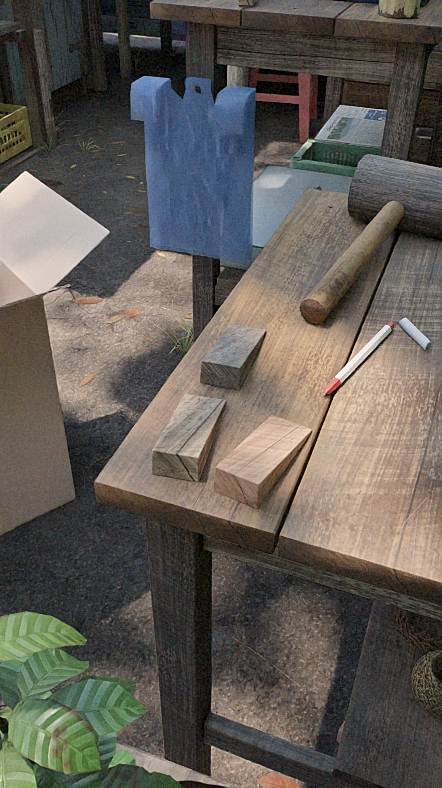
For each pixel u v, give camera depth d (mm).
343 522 512
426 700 769
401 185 843
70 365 1709
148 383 1656
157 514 536
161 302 1944
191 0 1252
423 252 848
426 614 562
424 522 512
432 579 473
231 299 756
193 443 546
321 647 1122
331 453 569
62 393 1623
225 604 1182
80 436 1508
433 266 820
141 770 315
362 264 766
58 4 3069
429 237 880
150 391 1633
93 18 3336
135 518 1329
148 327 1845
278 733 1013
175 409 610
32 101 2790
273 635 1138
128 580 1218
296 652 1114
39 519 1324
